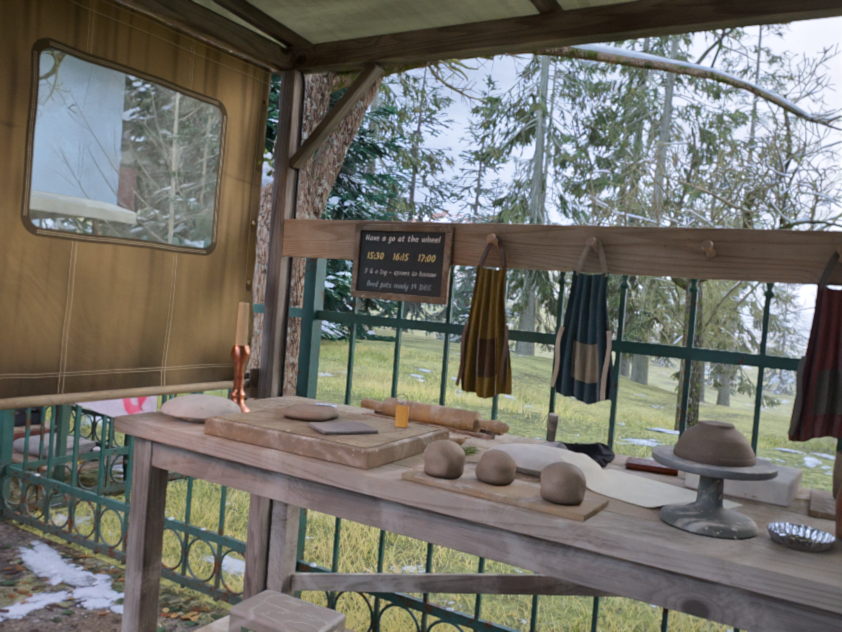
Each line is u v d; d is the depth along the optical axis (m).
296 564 2.512
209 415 1.726
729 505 1.381
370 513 1.436
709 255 1.690
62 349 3.050
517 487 1.344
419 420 1.976
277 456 1.505
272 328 2.375
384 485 1.371
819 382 1.546
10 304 3.262
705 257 1.706
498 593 1.897
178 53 8.800
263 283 5.471
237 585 2.879
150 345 2.790
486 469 1.347
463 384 1.982
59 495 3.650
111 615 2.580
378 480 1.378
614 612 2.908
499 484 1.344
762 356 1.788
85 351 2.989
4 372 3.283
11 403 1.717
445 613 2.221
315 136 2.310
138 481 1.772
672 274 1.743
